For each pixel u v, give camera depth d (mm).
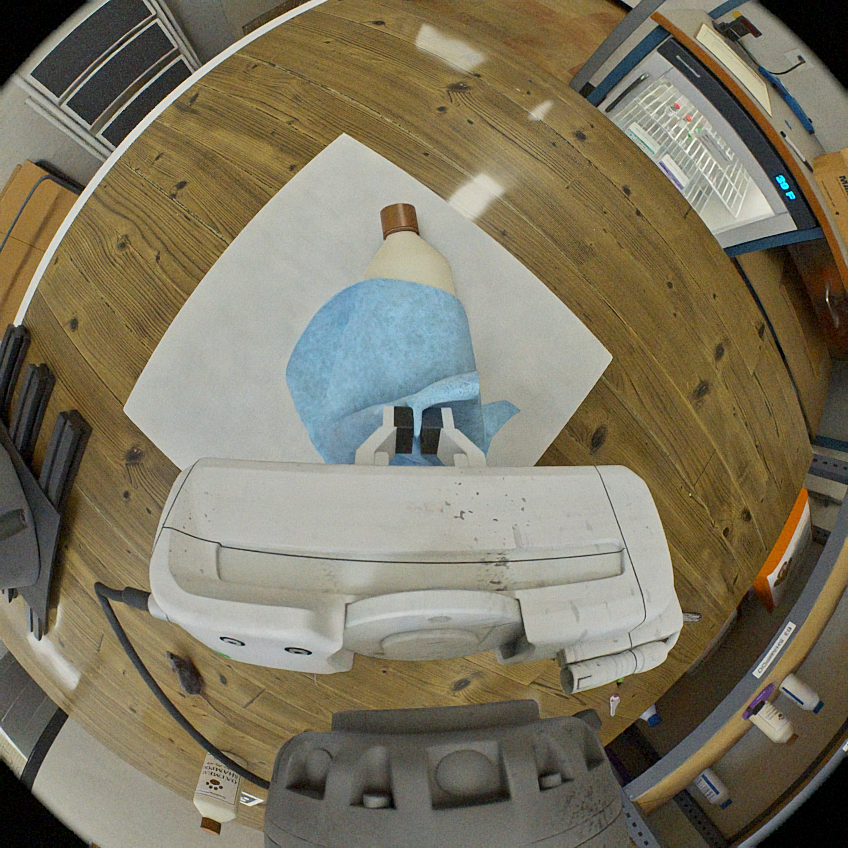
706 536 453
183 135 296
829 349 553
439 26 310
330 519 125
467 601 94
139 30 303
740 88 250
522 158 354
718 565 469
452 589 97
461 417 278
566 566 120
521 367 382
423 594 95
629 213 377
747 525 470
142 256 315
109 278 310
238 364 347
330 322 342
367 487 136
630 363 399
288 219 334
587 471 151
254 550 114
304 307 349
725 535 461
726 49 226
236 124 306
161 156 296
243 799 430
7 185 331
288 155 323
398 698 418
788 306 732
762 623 696
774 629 634
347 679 405
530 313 376
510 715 73
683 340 406
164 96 643
